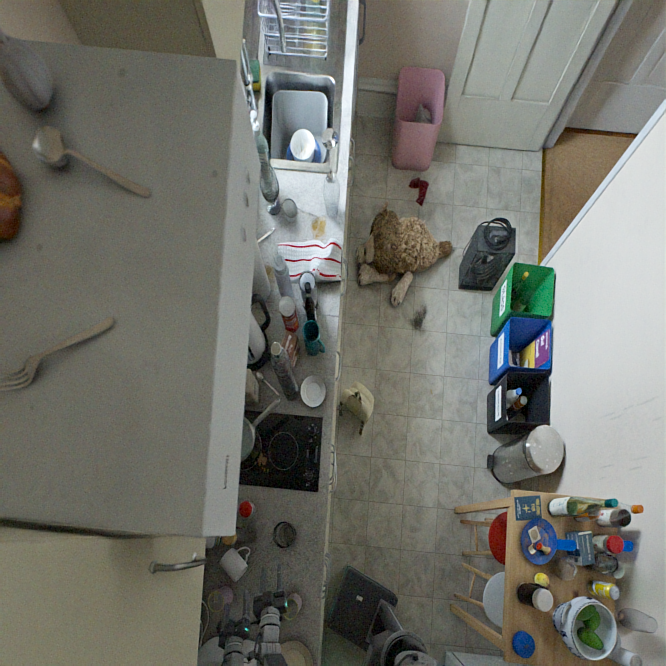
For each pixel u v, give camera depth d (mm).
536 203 2148
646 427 1254
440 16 1735
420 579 2075
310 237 1208
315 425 1181
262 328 1132
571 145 2159
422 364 2116
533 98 1906
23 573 270
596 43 1696
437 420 2105
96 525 366
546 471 1677
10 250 376
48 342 372
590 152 2158
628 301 1371
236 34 634
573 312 1711
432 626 2066
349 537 2083
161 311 373
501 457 1954
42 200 377
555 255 1896
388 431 2103
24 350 372
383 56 1902
